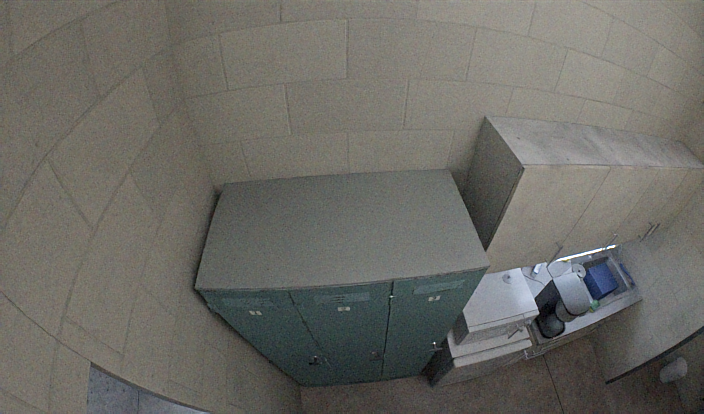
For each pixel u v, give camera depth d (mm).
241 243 838
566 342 2219
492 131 1003
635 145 1118
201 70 696
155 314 527
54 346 159
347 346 1211
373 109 953
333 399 1947
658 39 835
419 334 1242
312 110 906
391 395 2031
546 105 1055
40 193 187
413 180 1132
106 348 304
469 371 1754
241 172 1011
